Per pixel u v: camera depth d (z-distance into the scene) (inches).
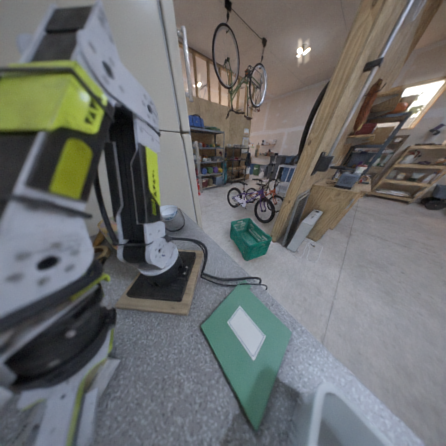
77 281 3.52
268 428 5.80
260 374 6.95
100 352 5.35
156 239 8.27
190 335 8.68
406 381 26.20
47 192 3.22
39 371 3.78
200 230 20.01
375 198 127.07
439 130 96.83
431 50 88.70
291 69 116.31
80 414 4.44
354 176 46.31
